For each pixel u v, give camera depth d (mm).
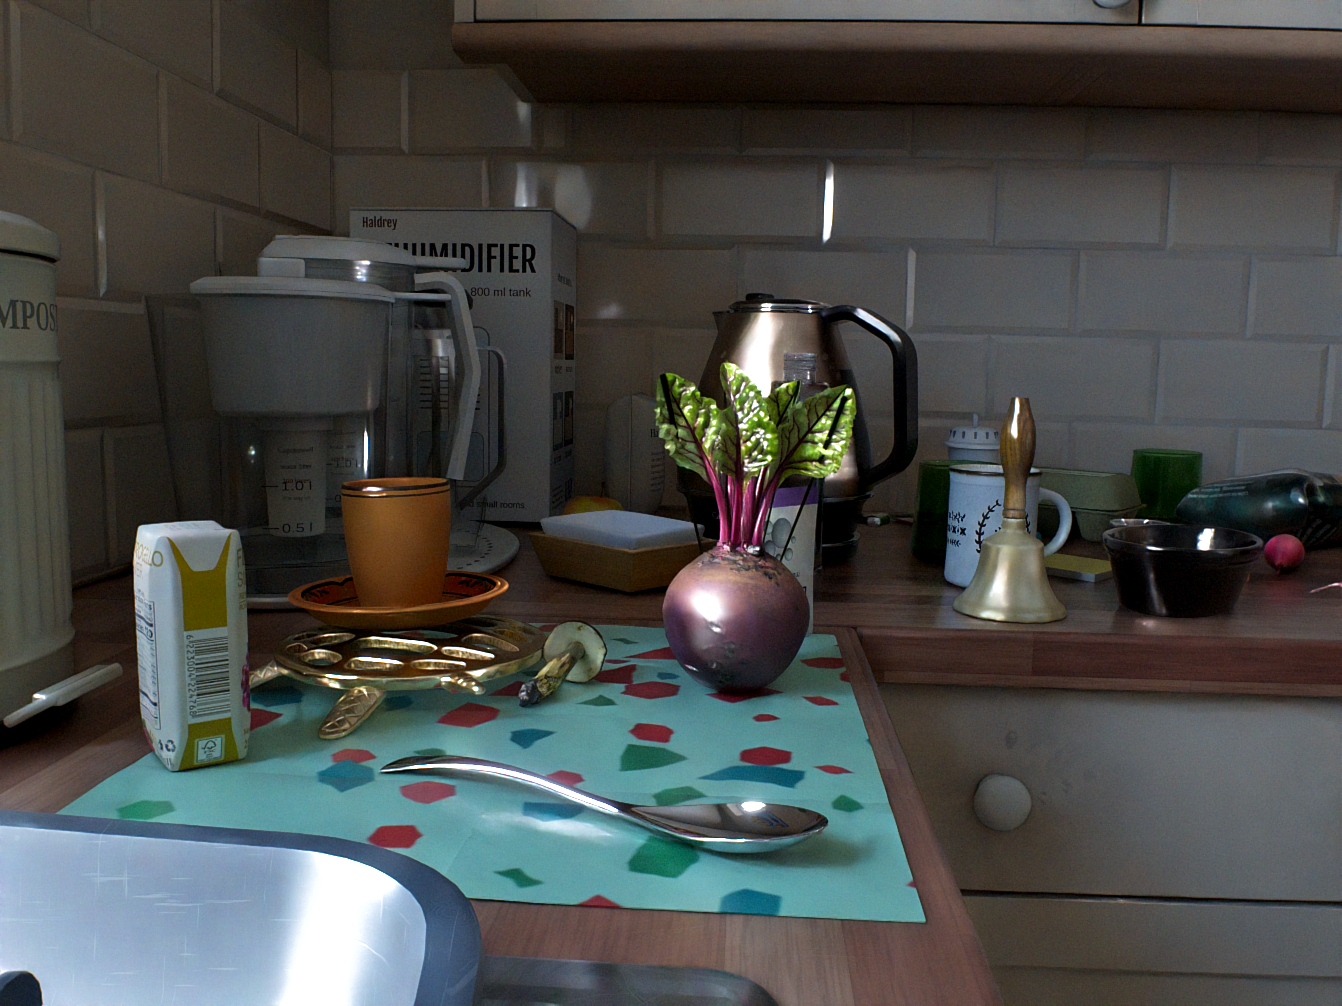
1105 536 836
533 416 1182
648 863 391
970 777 788
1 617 483
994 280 1295
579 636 606
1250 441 1297
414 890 270
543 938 339
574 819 426
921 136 1280
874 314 970
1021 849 793
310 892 282
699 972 315
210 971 278
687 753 504
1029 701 778
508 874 379
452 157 1324
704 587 574
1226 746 772
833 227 1301
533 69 1159
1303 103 1203
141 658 472
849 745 517
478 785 459
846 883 378
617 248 1323
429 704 567
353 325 793
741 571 575
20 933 277
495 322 1172
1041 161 1276
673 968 317
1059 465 1317
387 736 517
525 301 1167
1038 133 1270
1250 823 778
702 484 980
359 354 803
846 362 996
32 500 497
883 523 979
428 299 853
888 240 1299
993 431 1145
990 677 758
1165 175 1267
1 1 723
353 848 289
